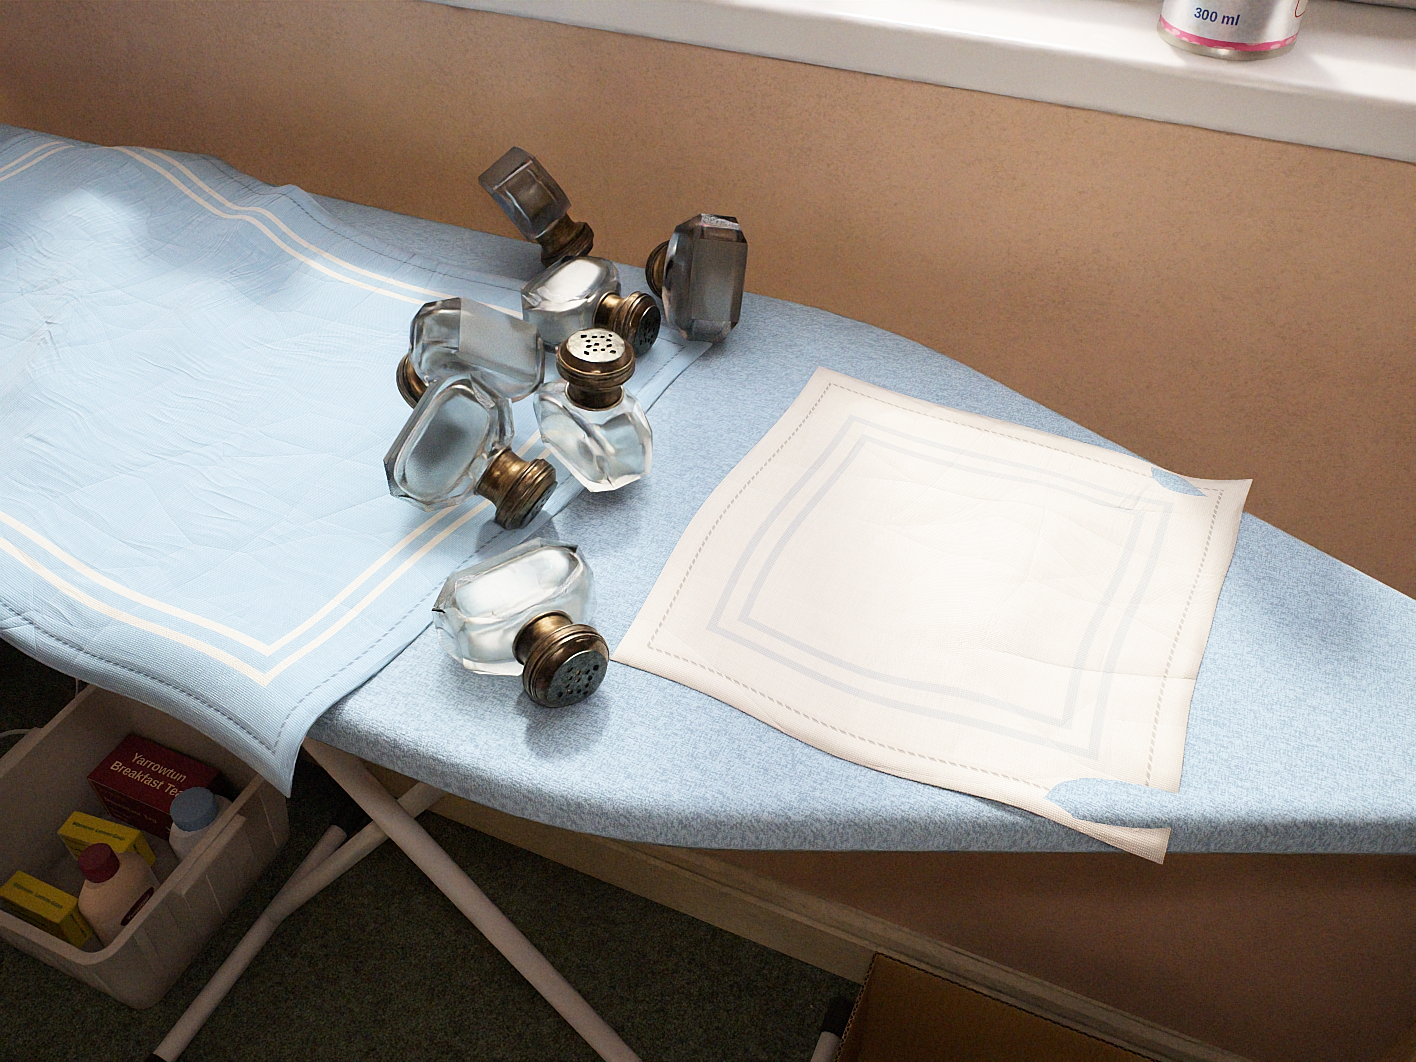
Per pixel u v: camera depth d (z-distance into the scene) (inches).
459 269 29.37
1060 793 18.05
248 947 51.44
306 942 52.59
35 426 24.40
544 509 22.78
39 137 34.93
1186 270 26.28
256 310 28.04
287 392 25.65
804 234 29.67
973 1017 42.91
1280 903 37.95
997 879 43.32
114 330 27.34
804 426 24.70
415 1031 49.63
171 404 25.34
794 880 49.09
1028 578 20.92
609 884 54.66
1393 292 24.77
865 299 30.13
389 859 55.66
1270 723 19.01
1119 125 24.92
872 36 24.66
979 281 28.51
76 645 20.67
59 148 34.45
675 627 20.55
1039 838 18.03
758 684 19.60
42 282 28.91
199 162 33.62
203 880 50.25
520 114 30.87
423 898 54.16
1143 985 43.76
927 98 26.23
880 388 25.68
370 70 31.95
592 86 29.48
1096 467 23.65
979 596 20.57
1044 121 25.50
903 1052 46.74
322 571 21.59
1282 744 18.71
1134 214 25.97
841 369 26.27
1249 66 22.59
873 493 23.15
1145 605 20.87
